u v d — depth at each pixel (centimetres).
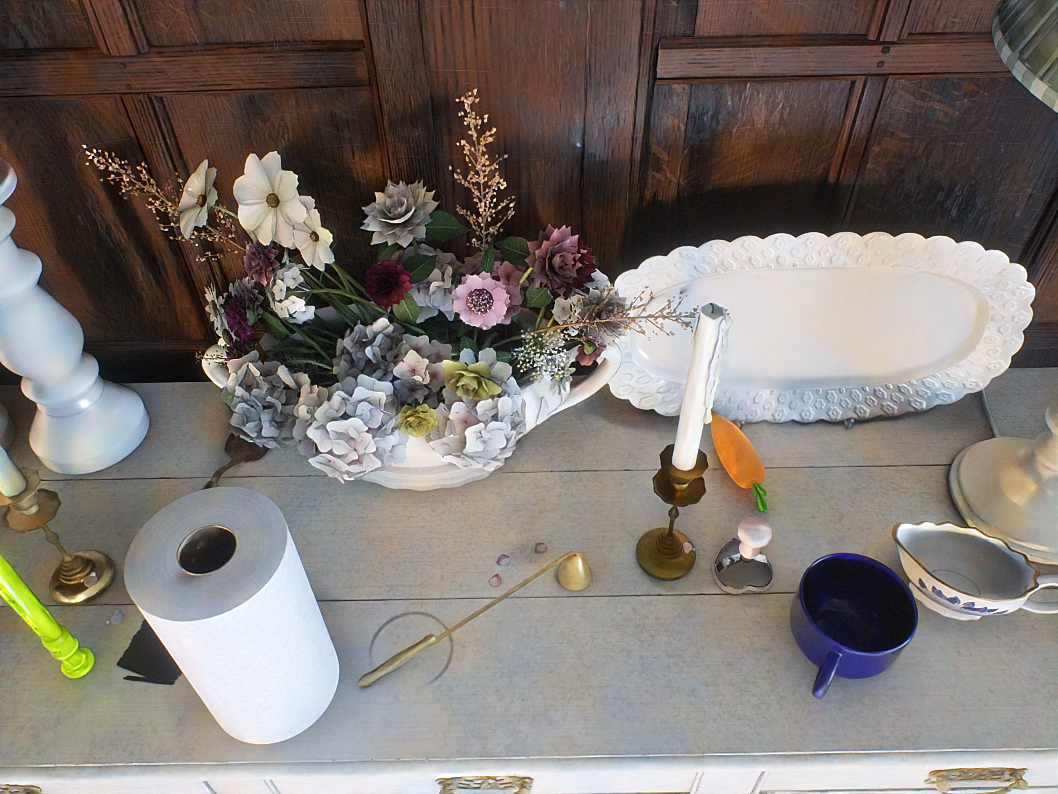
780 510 94.7
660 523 93.7
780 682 80.6
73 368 94.1
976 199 100.3
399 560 90.7
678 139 93.8
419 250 86.3
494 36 84.6
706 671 81.4
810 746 76.3
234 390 77.6
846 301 96.5
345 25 84.3
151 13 83.2
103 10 81.8
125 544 92.6
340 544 92.2
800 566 89.5
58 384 93.7
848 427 102.4
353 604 87.0
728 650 82.9
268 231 72.9
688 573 88.9
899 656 82.3
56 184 97.1
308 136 93.1
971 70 87.4
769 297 96.1
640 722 78.0
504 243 80.9
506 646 83.5
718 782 84.2
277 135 93.0
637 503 95.6
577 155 94.5
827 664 74.7
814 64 86.6
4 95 88.0
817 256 91.5
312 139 93.4
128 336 114.2
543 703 79.4
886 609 82.3
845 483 97.3
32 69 86.0
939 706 78.7
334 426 72.7
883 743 76.4
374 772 75.7
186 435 103.7
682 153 95.6
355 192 98.4
